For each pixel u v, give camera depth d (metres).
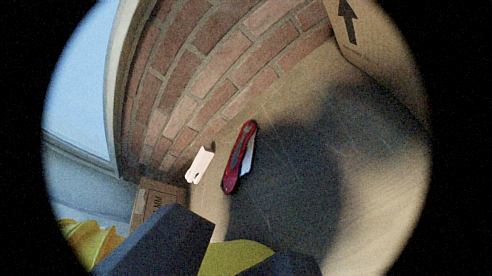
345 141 0.100
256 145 0.203
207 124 0.397
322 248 0.073
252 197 0.164
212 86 0.291
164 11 0.135
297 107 0.167
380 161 0.066
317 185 0.107
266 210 0.139
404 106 0.053
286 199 0.127
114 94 0.211
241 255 0.083
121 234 0.466
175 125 0.376
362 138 0.086
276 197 0.137
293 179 0.131
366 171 0.074
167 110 0.325
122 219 0.526
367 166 0.074
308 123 0.144
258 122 0.223
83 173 0.463
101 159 0.527
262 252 0.095
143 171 0.611
